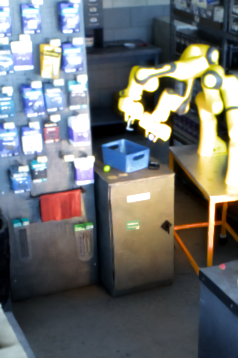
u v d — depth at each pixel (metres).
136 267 4.514
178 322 4.326
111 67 7.686
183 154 4.628
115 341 4.136
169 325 4.295
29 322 4.309
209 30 5.198
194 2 5.359
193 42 5.529
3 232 3.823
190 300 4.561
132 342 4.128
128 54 7.080
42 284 4.553
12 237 4.293
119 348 4.073
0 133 3.826
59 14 3.739
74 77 3.980
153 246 4.493
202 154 4.613
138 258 4.486
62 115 4.056
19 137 4.007
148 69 3.896
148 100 8.071
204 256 5.116
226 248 5.235
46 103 3.914
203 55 4.202
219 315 2.756
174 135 6.172
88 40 7.211
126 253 4.425
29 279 4.491
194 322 4.327
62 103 3.954
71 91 3.974
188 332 4.228
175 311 4.439
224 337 2.760
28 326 4.270
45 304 4.499
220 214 5.787
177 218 5.709
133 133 7.691
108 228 4.331
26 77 3.862
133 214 4.306
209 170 4.367
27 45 3.741
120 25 7.508
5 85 3.832
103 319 4.348
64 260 4.538
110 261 4.450
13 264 4.387
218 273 2.793
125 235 4.355
